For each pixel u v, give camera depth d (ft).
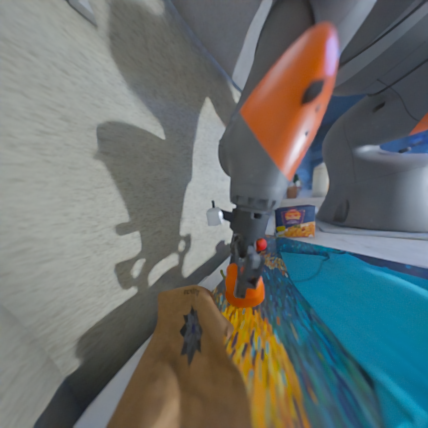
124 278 0.742
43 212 0.548
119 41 0.735
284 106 0.363
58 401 0.610
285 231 1.291
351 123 1.124
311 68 0.337
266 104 0.385
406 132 1.026
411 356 0.458
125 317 0.763
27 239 0.532
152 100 0.837
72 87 0.609
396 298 0.561
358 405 0.405
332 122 11.819
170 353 0.543
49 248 0.562
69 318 0.618
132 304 0.783
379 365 0.438
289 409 0.402
